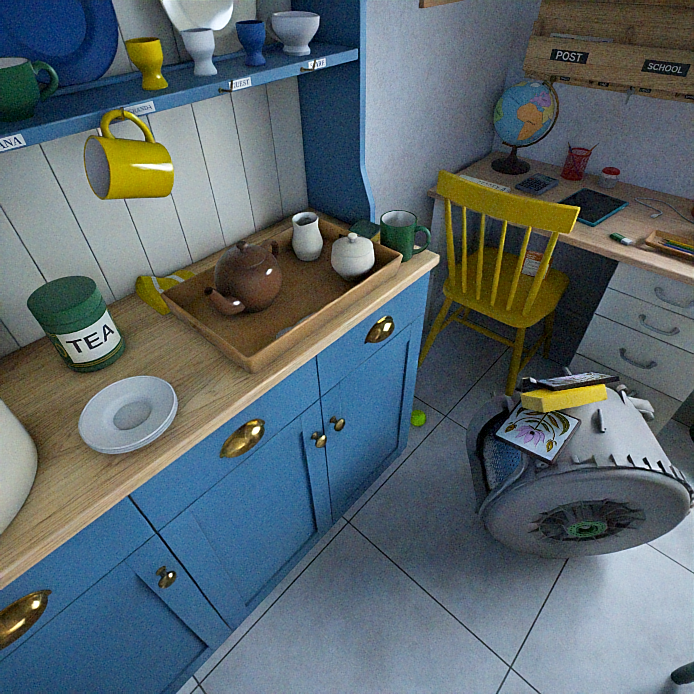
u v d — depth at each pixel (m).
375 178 1.454
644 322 1.356
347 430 1.162
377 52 1.206
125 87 0.680
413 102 1.420
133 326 0.876
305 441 0.997
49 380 0.774
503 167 1.771
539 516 1.188
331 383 0.963
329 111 1.005
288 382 0.835
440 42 1.383
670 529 1.191
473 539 1.433
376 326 0.986
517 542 1.297
